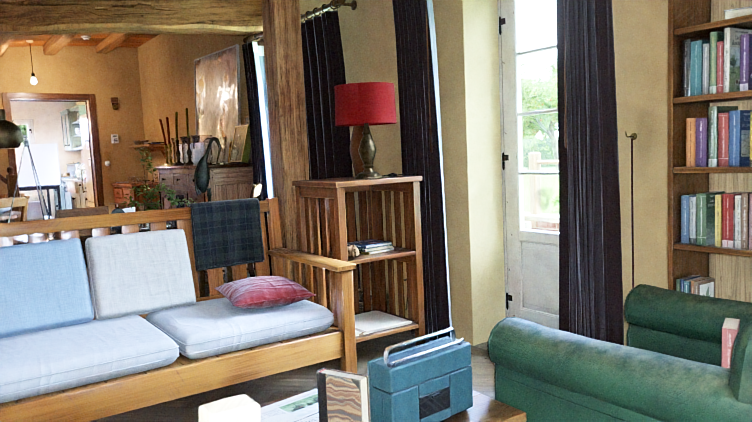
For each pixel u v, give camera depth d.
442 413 1.738
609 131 2.712
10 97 8.250
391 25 4.146
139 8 4.940
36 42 8.117
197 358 2.774
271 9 3.768
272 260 3.712
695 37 2.413
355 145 3.805
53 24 4.687
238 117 6.192
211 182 5.707
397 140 4.202
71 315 2.946
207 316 3.022
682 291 2.398
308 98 4.774
